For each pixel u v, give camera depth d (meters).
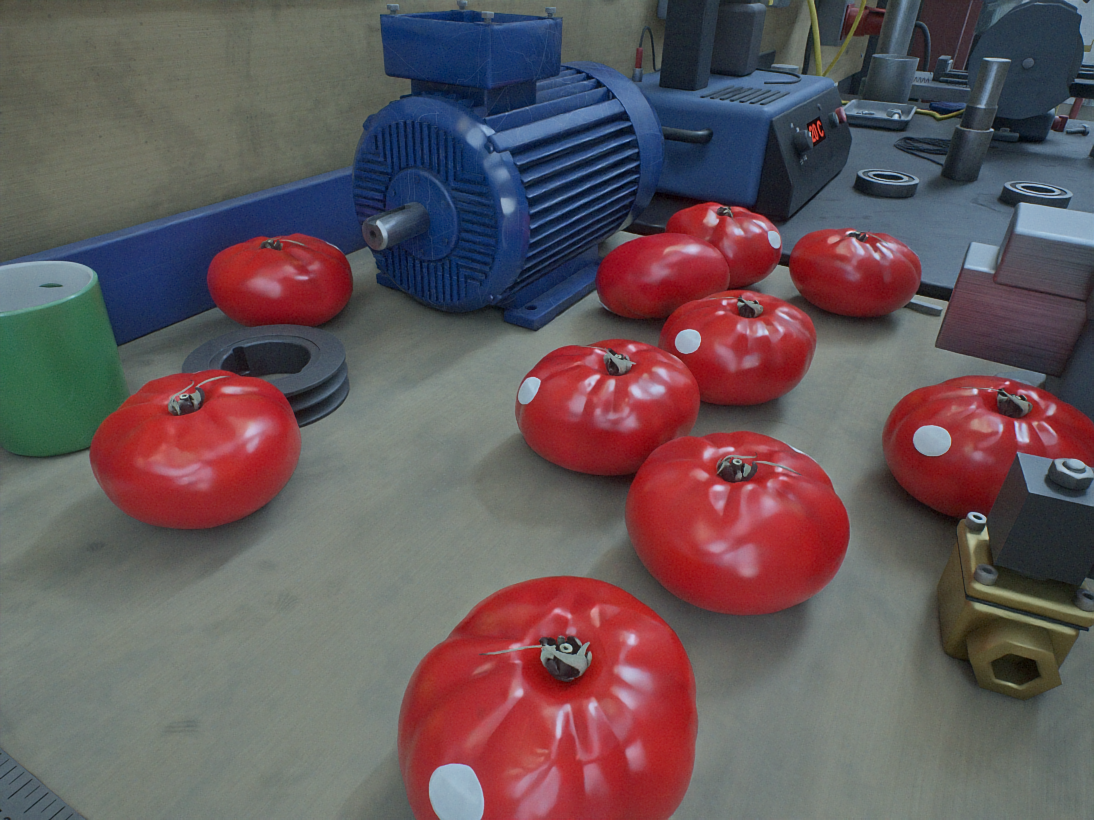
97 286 0.429
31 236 0.509
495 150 0.519
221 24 0.582
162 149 0.571
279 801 0.267
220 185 0.623
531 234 0.560
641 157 0.679
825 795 0.276
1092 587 0.373
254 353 0.517
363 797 0.270
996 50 1.222
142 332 0.571
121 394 0.457
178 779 0.273
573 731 0.225
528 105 0.583
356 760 0.282
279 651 0.324
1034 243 0.433
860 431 0.491
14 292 0.448
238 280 0.534
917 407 0.411
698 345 0.473
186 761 0.279
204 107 0.590
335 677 0.313
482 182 0.526
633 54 1.205
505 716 0.227
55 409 0.422
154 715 0.295
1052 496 0.288
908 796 0.276
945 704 0.311
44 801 0.263
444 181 0.543
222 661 0.318
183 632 0.331
